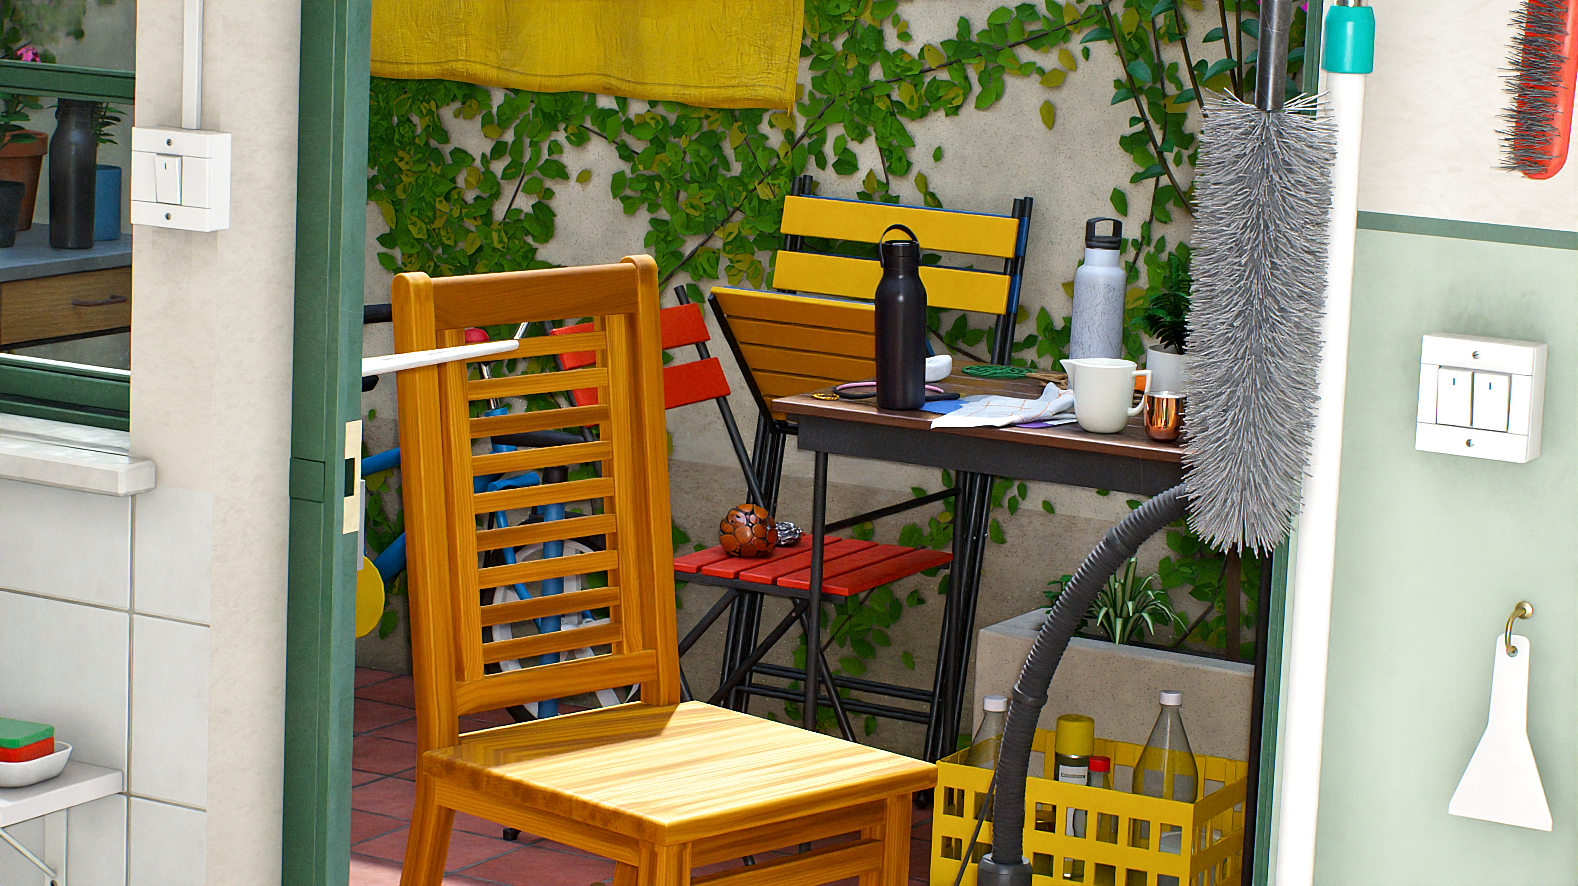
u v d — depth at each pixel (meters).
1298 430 2.601
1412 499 2.674
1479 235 2.628
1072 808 5.873
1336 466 2.661
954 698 6.110
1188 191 6.174
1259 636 5.334
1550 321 2.610
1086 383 5.437
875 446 5.566
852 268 6.401
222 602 3.216
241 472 3.217
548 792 4.469
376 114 6.930
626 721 4.795
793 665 6.644
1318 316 2.646
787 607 6.636
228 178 3.137
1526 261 2.614
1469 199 2.628
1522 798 2.638
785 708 6.658
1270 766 2.860
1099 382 5.428
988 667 6.184
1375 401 2.679
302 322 3.248
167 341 3.192
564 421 4.779
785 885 4.532
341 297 3.227
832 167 6.494
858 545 6.011
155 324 3.196
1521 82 2.491
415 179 6.907
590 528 4.812
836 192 6.496
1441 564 2.669
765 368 6.326
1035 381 5.909
